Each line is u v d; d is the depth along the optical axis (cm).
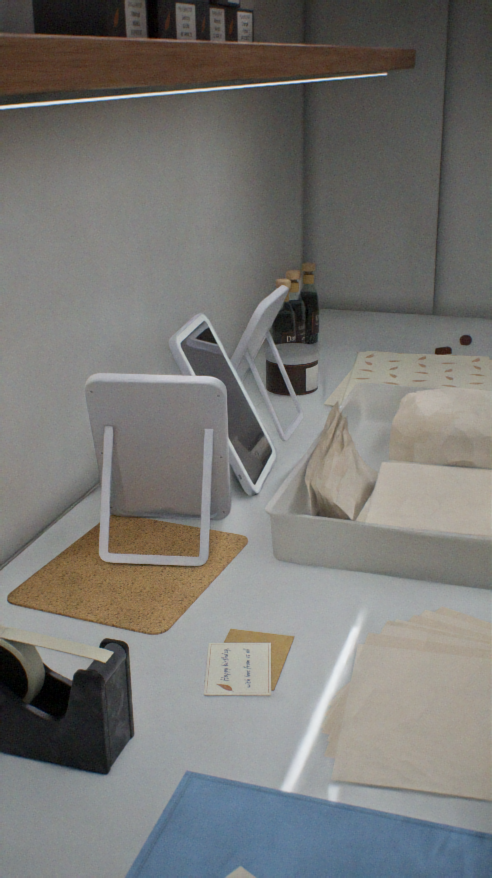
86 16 101.7
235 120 213.4
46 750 99.1
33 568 138.6
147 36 111.5
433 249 265.9
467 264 266.4
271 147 239.5
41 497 148.4
